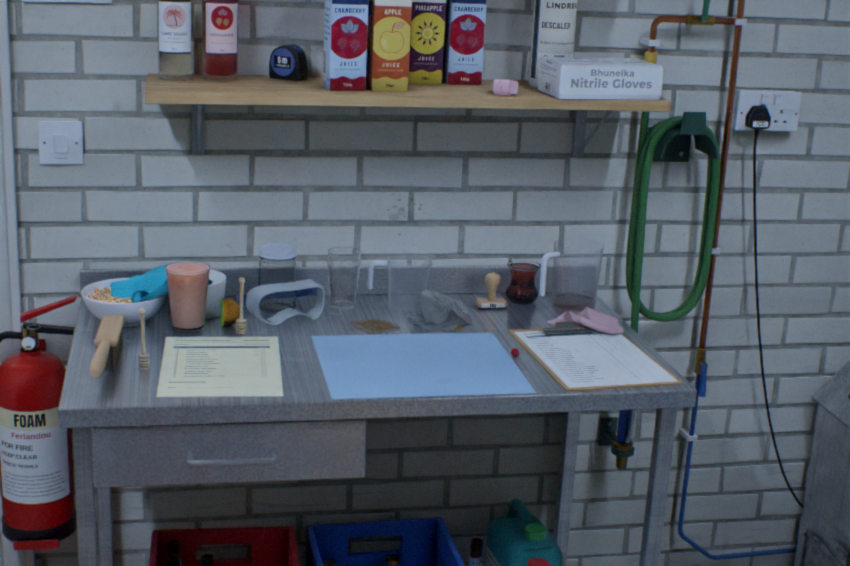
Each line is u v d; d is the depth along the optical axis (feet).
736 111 8.838
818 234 9.368
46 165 8.140
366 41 7.638
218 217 8.464
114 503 8.934
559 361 7.607
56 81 8.003
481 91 7.947
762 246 9.312
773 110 8.852
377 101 7.597
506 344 7.895
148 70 8.090
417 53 8.067
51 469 8.182
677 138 8.889
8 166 8.004
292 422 6.912
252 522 9.178
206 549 9.190
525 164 8.764
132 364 7.262
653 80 7.912
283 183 8.476
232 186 8.432
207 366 7.275
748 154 9.080
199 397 6.837
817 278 9.481
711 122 8.951
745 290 9.404
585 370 7.479
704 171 9.041
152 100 7.340
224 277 8.218
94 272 8.333
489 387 7.169
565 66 7.734
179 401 6.770
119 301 7.820
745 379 9.625
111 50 8.011
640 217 8.701
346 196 8.593
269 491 9.137
